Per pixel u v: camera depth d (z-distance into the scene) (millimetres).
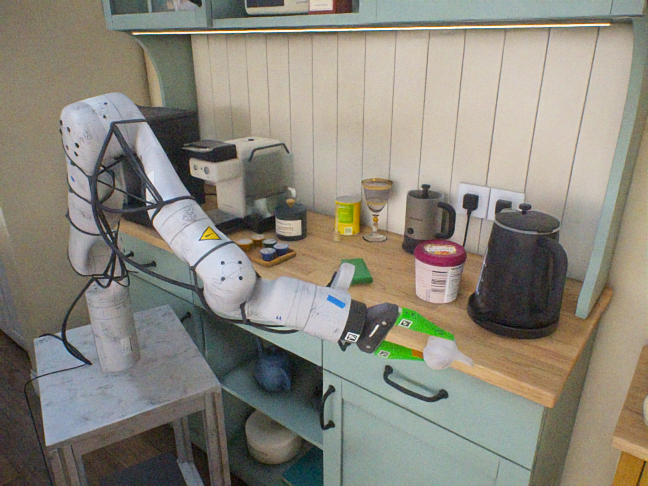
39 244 1892
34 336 1966
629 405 954
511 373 855
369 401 1122
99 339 1117
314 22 1093
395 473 1154
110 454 1843
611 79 1019
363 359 1093
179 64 1780
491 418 925
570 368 873
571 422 1255
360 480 1244
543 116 1122
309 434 1396
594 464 1332
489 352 913
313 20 1093
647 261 1105
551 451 1061
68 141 718
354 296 1114
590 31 1017
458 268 1054
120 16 1501
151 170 719
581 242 1153
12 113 1715
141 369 1158
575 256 1171
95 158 724
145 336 1287
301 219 1407
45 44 1745
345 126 1477
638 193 1076
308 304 675
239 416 1764
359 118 1437
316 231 1496
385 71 1339
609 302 1183
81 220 884
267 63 1596
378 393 1096
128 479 1433
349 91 1431
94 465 1795
